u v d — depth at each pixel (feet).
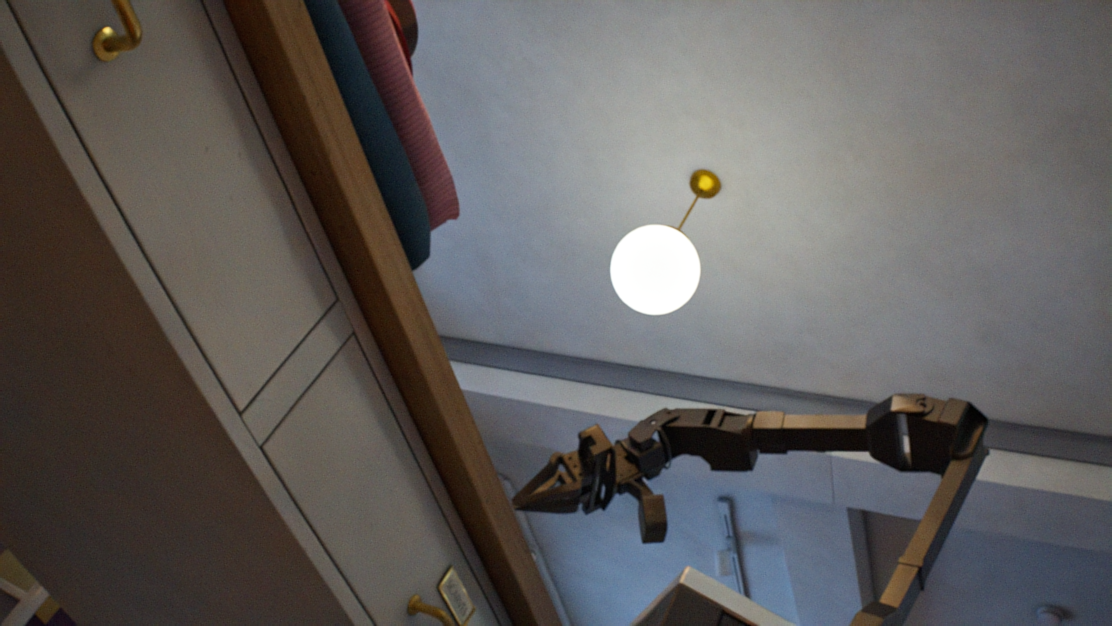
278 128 2.098
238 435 2.095
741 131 9.747
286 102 2.031
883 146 9.123
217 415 2.036
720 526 14.431
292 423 2.241
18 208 1.838
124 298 1.872
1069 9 7.424
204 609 3.113
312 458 2.313
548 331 13.168
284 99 2.027
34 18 1.544
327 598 2.473
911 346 10.579
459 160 11.770
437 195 2.539
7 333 2.311
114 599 3.677
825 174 9.635
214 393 2.022
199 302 1.960
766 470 11.924
